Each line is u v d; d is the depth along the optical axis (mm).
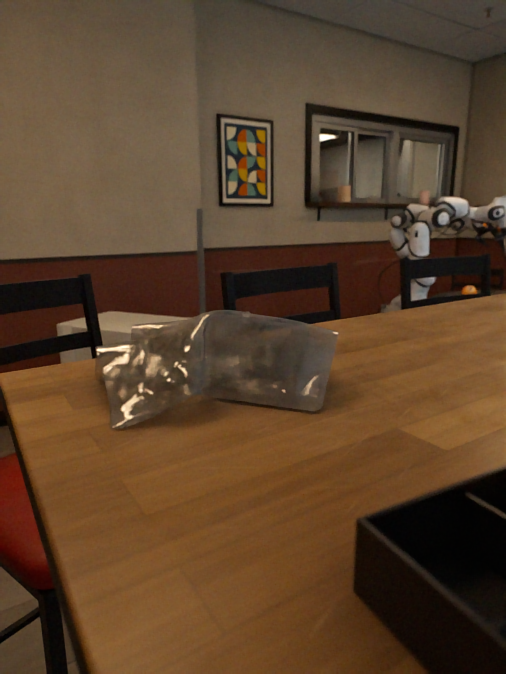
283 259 4059
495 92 4711
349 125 4189
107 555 210
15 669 1288
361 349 543
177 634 169
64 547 216
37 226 2733
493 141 4797
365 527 175
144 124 2942
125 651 163
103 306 3035
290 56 3698
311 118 3902
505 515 186
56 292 998
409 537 193
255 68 3558
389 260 4777
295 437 323
